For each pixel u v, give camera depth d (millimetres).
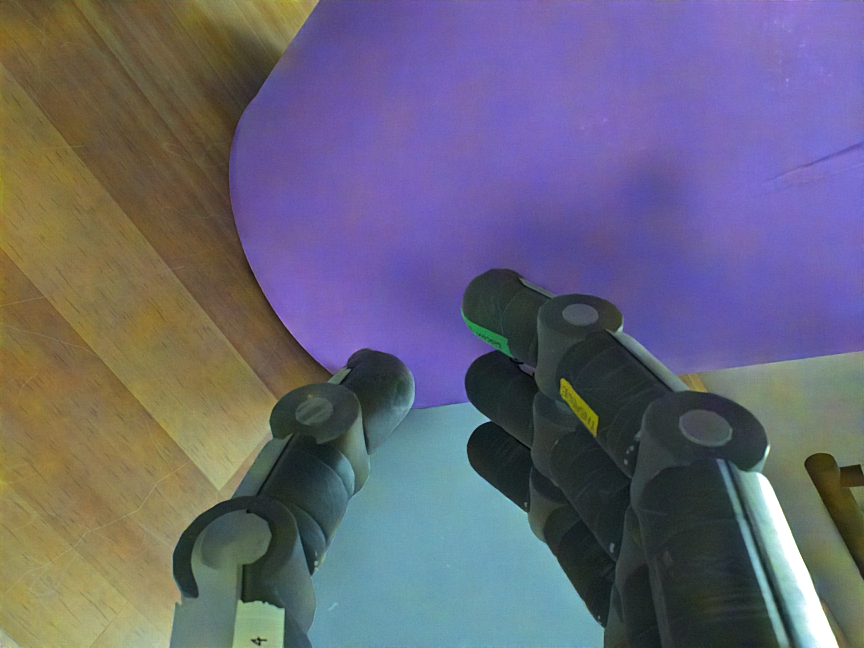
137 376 206
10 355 179
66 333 193
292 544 108
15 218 192
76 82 223
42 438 179
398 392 147
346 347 245
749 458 90
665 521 86
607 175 150
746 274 154
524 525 338
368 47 187
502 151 163
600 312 123
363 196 199
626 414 103
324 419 133
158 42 257
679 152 139
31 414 179
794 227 139
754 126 129
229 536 109
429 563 275
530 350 126
